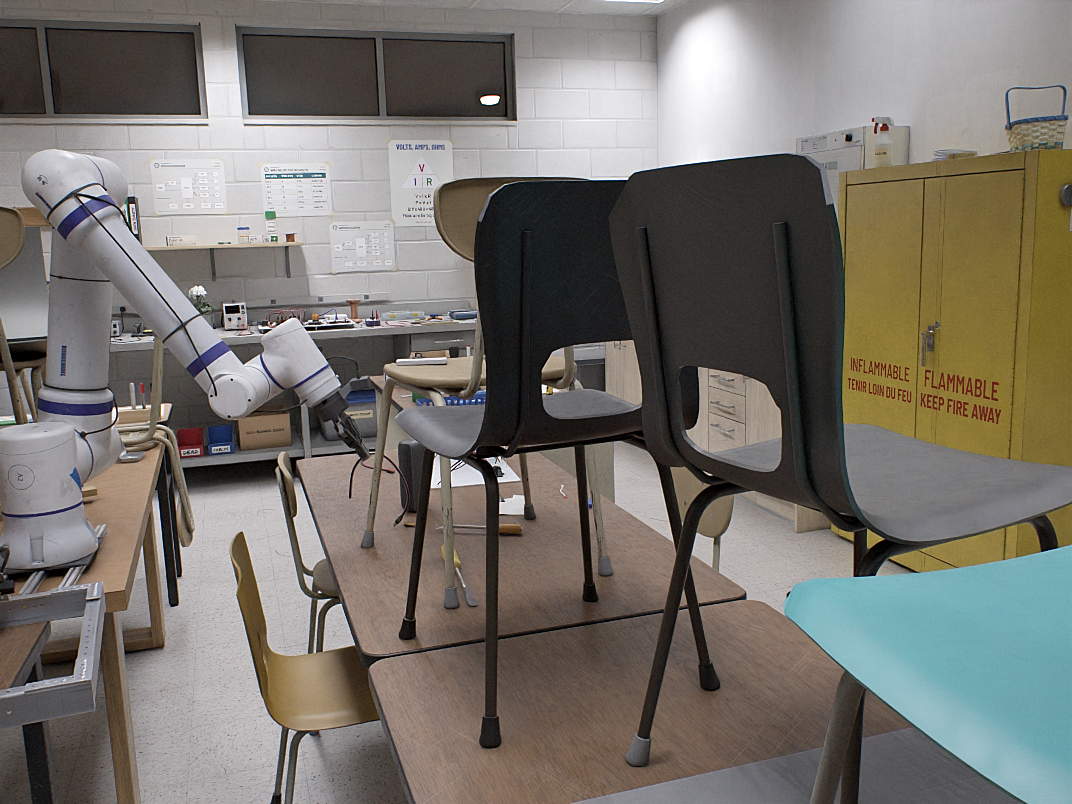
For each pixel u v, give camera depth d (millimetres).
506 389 1265
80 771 2658
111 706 2216
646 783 1213
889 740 1294
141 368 6045
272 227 6023
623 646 1615
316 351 2218
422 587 1915
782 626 1675
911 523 929
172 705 3022
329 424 5913
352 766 2640
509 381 1265
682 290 1023
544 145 6633
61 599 1827
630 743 1309
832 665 1521
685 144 6492
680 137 6552
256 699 3044
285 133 6097
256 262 6162
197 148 5953
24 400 5865
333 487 2709
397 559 2087
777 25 5339
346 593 1896
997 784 521
